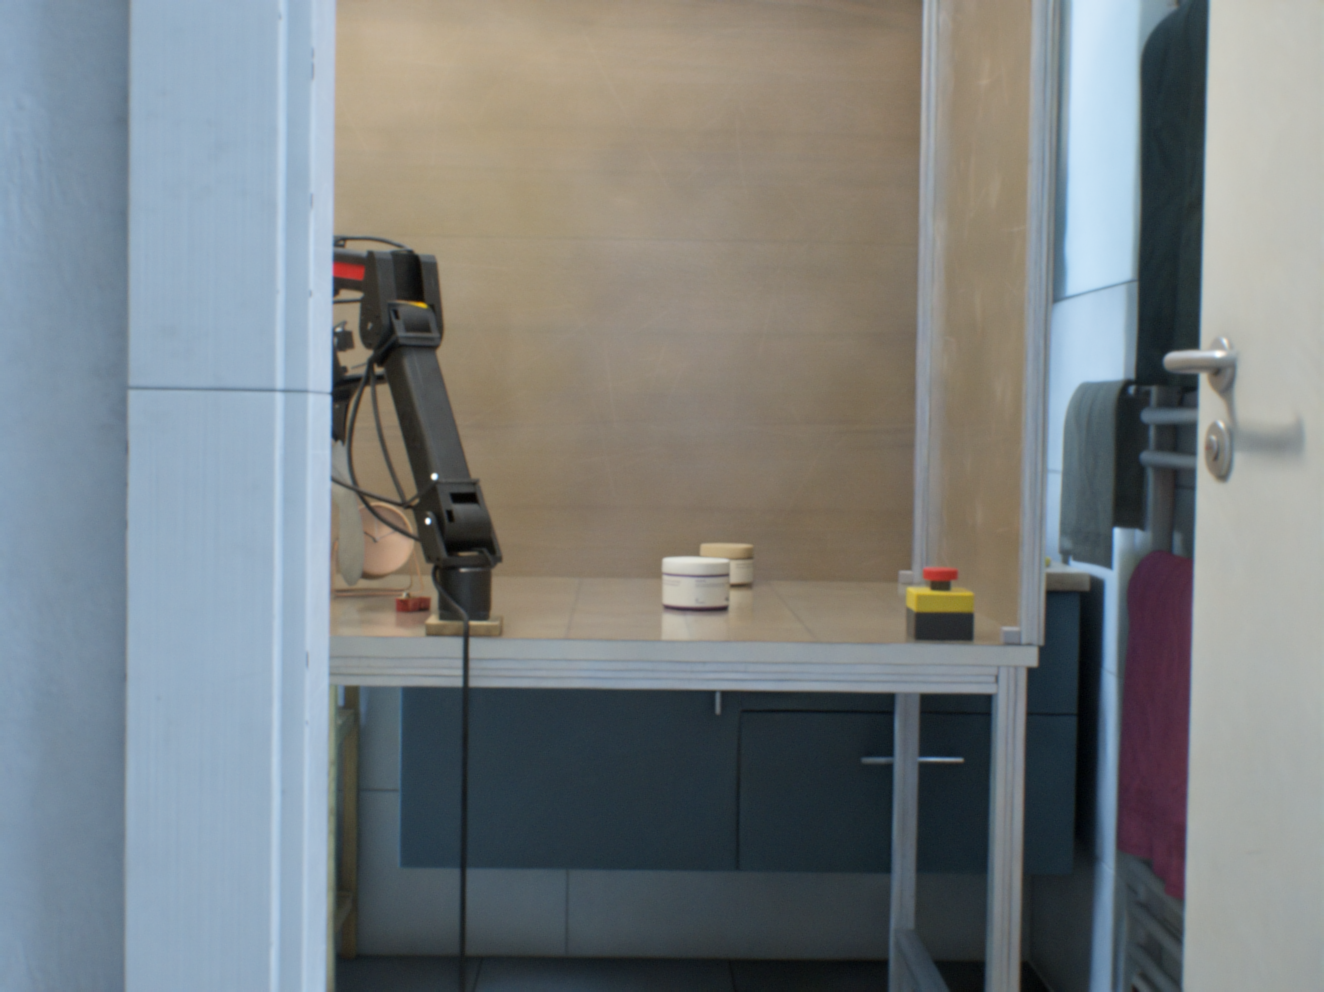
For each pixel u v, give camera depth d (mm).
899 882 2900
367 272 2237
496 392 2900
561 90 2885
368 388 2895
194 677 848
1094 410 2728
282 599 863
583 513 2910
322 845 912
